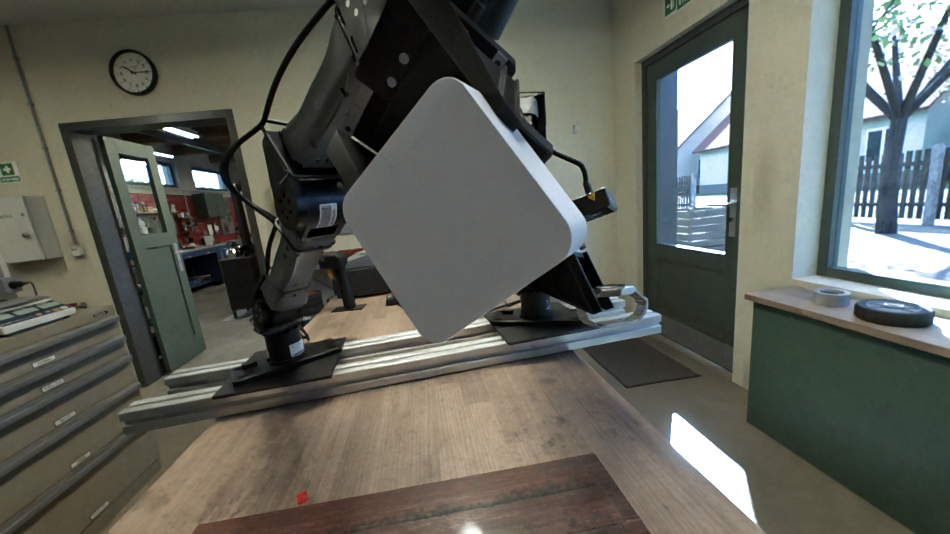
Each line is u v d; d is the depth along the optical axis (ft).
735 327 6.702
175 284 11.149
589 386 1.845
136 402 1.932
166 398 1.942
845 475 4.398
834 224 5.273
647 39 8.073
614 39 9.319
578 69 9.446
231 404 1.955
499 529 1.101
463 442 1.523
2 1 7.081
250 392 1.893
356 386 2.050
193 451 1.665
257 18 8.398
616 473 1.269
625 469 1.282
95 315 5.367
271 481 1.417
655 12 7.709
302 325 9.837
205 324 15.436
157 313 10.195
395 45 0.637
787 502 4.309
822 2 4.782
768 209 5.764
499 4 0.800
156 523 1.270
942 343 3.382
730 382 6.912
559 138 9.728
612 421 1.551
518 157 0.422
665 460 1.303
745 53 6.014
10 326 4.336
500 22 0.840
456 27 0.504
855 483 4.297
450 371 2.146
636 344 8.940
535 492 1.223
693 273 7.929
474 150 0.447
